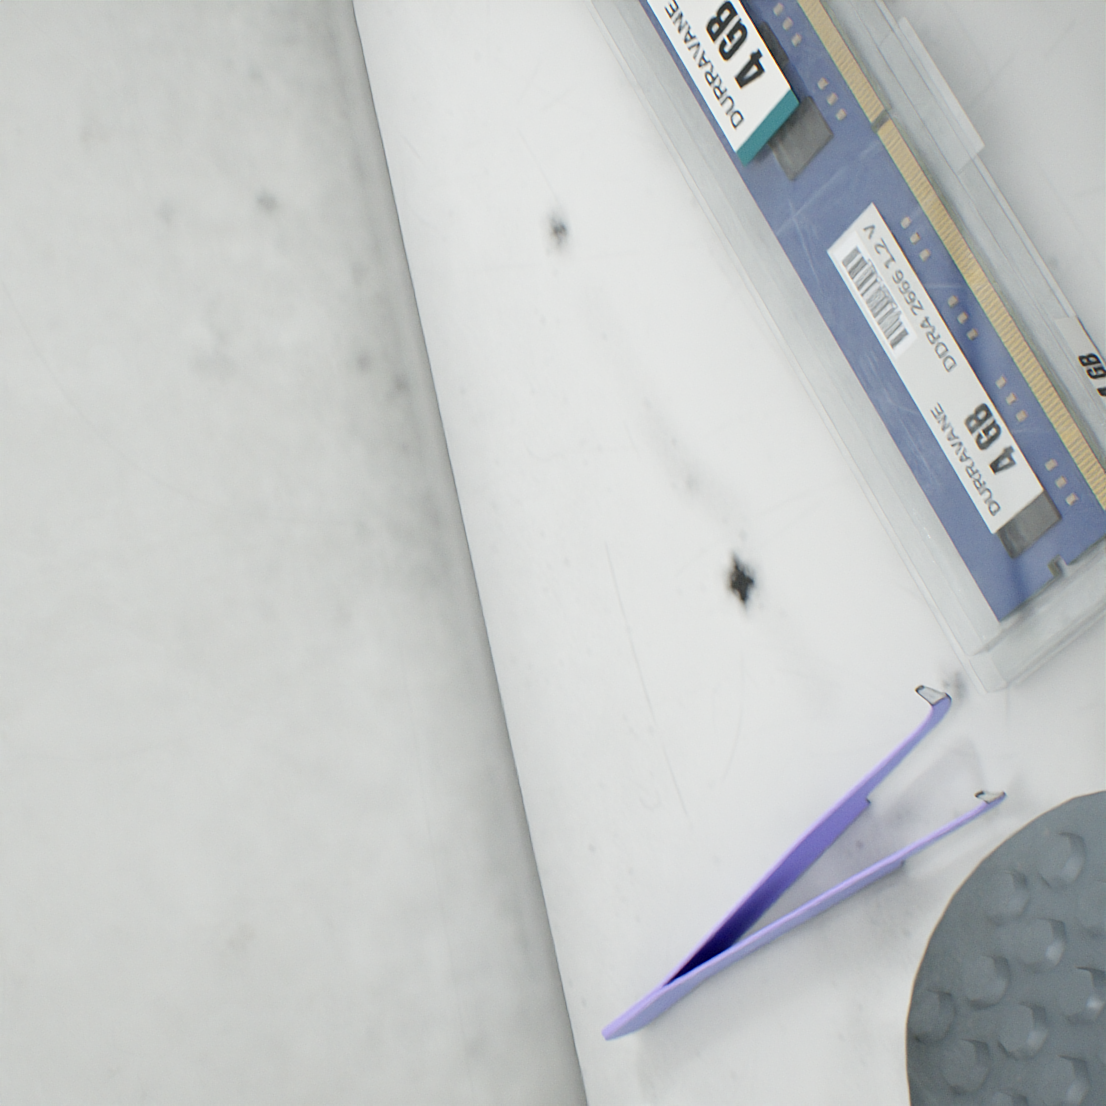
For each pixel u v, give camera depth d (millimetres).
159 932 500
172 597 509
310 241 533
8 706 489
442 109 524
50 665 494
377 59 537
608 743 518
